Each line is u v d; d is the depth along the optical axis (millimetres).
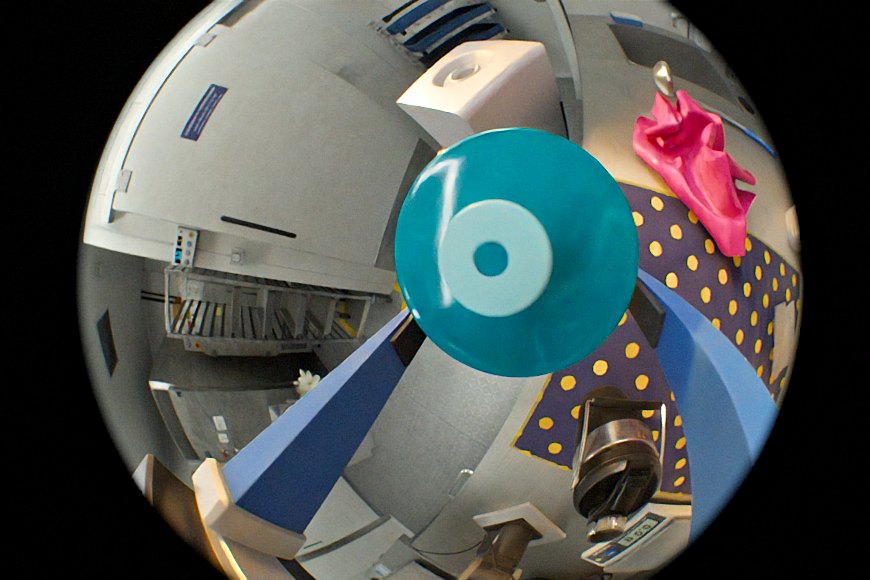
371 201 1246
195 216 465
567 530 139
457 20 529
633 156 190
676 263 155
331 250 1132
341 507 1439
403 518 1349
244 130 509
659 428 127
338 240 1151
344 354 2073
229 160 517
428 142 1533
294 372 1918
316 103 725
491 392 1152
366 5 496
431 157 1511
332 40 577
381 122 1078
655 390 150
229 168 534
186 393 704
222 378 1164
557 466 203
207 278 633
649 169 176
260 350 1686
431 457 1306
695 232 132
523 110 330
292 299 1426
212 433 856
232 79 295
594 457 87
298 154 790
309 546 633
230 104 375
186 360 953
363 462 1772
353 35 639
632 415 103
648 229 183
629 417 101
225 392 1069
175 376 697
